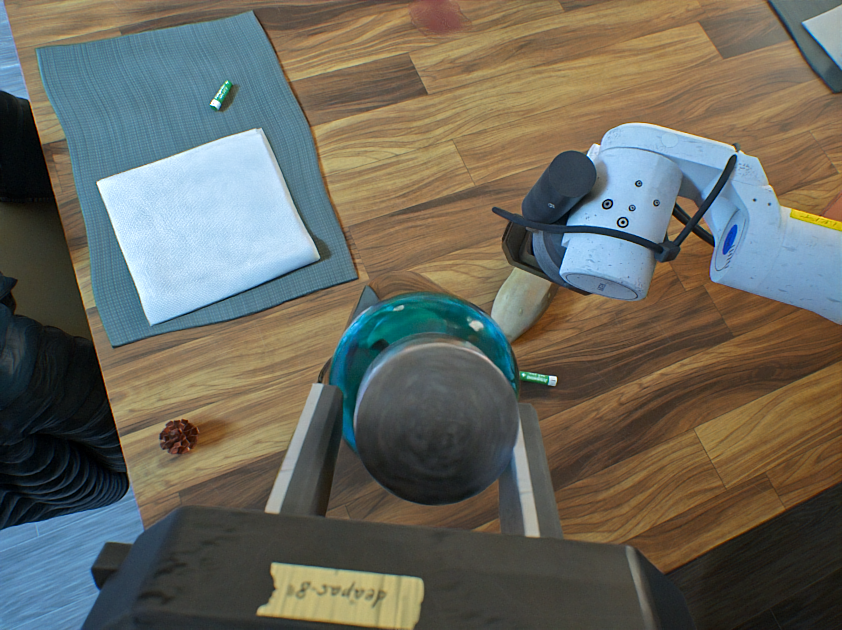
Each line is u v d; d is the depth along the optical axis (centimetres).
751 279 42.8
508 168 79.0
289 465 14.8
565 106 83.5
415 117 80.1
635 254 42.4
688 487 67.4
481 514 64.0
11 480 75.6
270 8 83.6
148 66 78.0
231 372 66.1
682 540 65.4
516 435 16.1
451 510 63.8
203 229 70.7
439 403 15.9
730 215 46.4
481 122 81.0
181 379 65.2
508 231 64.3
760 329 75.1
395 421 15.8
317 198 74.1
